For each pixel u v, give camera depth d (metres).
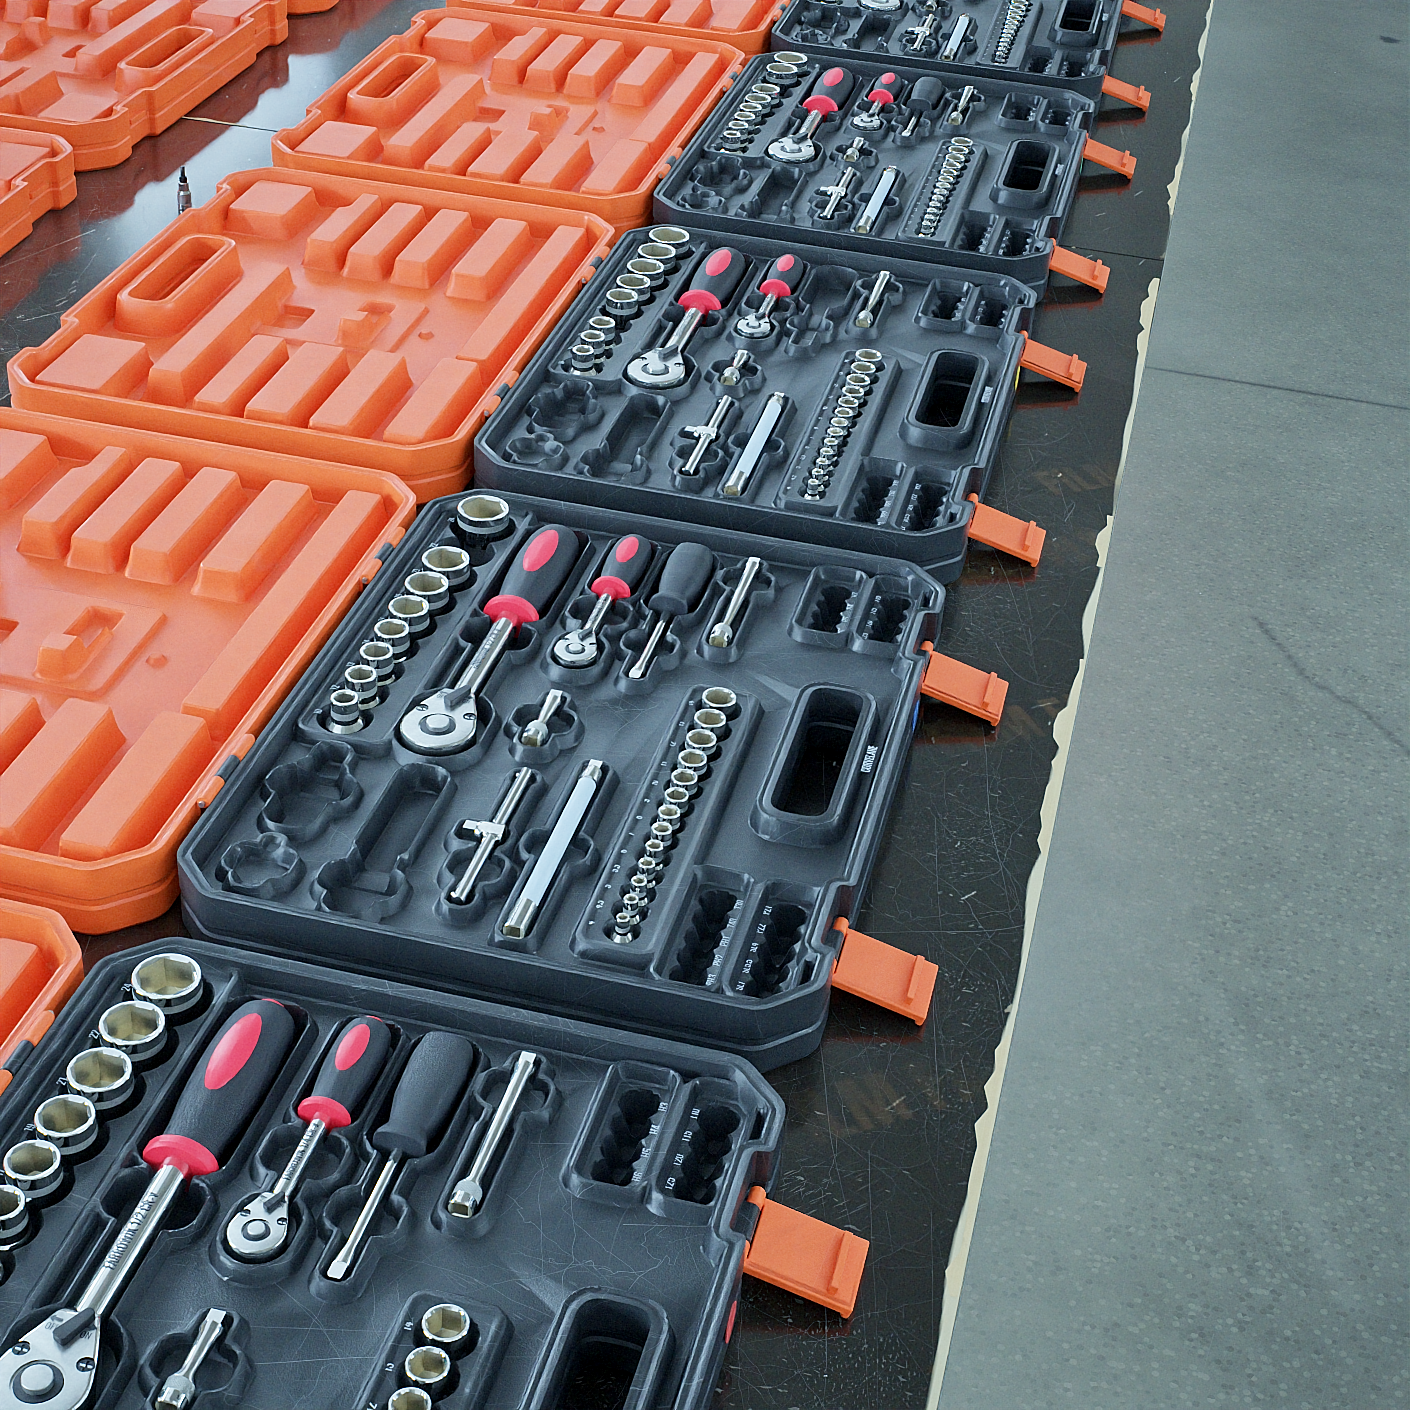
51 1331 0.907
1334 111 4.632
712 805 1.230
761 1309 0.995
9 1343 0.910
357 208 1.873
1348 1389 1.924
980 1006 1.169
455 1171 0.998
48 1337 0.904
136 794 1.201
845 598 1.446
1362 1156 2.156
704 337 1.730
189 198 1.958
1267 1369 1.937
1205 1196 2.102
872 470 1.573
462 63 2.251
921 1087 1.117
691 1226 0.990
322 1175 1.005
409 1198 0.994
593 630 1.364
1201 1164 2.136
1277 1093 2.222
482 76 2.222
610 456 1.573
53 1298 0.935
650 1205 0.997
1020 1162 2.126
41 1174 0.968
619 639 1.375
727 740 1.283
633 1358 0.953
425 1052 1.046
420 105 2.144
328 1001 1.094
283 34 2.330
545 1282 0.960
